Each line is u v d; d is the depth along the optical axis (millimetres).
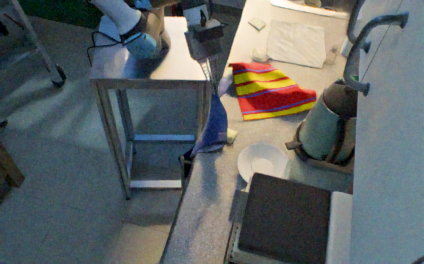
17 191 2065
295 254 746
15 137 2253
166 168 2178
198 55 1096
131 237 1950
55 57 2620
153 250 1918
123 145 2252
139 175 2147
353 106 1009
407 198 364
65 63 2593
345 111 1001
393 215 387
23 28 2200
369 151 513
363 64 656
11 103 2390
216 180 1124
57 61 2601
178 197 2082
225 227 1046
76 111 2375
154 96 2465
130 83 1353
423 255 311
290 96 1264
